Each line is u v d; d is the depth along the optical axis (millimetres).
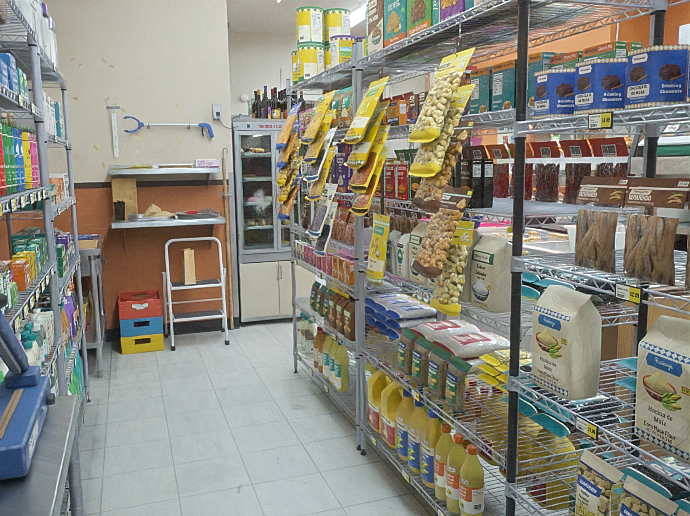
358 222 2775
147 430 3235
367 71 3133
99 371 4044
